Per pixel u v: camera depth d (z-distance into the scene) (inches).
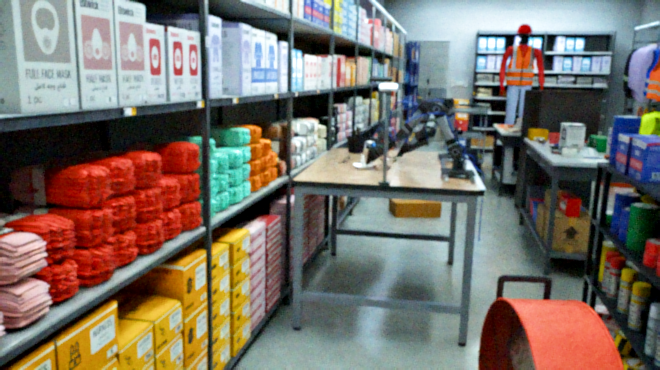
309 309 138.69
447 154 155.18
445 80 720.92
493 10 433.26
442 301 145.80
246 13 118.47
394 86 114.53
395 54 383.99
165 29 73.59
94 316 61.50
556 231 166.08
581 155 173.73
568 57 427.82
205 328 91.22
